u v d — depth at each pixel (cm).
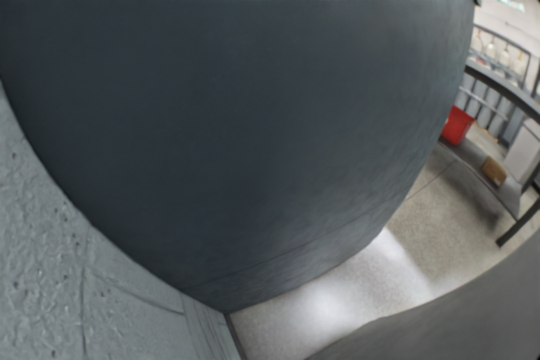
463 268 57.2
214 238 20.6
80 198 10.6
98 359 5.7
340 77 13.2
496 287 8.6
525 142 72.1
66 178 9.1
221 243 21.9
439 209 85.8
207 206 16.9
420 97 19.2
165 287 23.4
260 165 16.2
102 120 8.5
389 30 11.3
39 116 5.9
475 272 52.9
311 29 9.9
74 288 7.5
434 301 23.0
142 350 10.6
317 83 12.9
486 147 136.8
